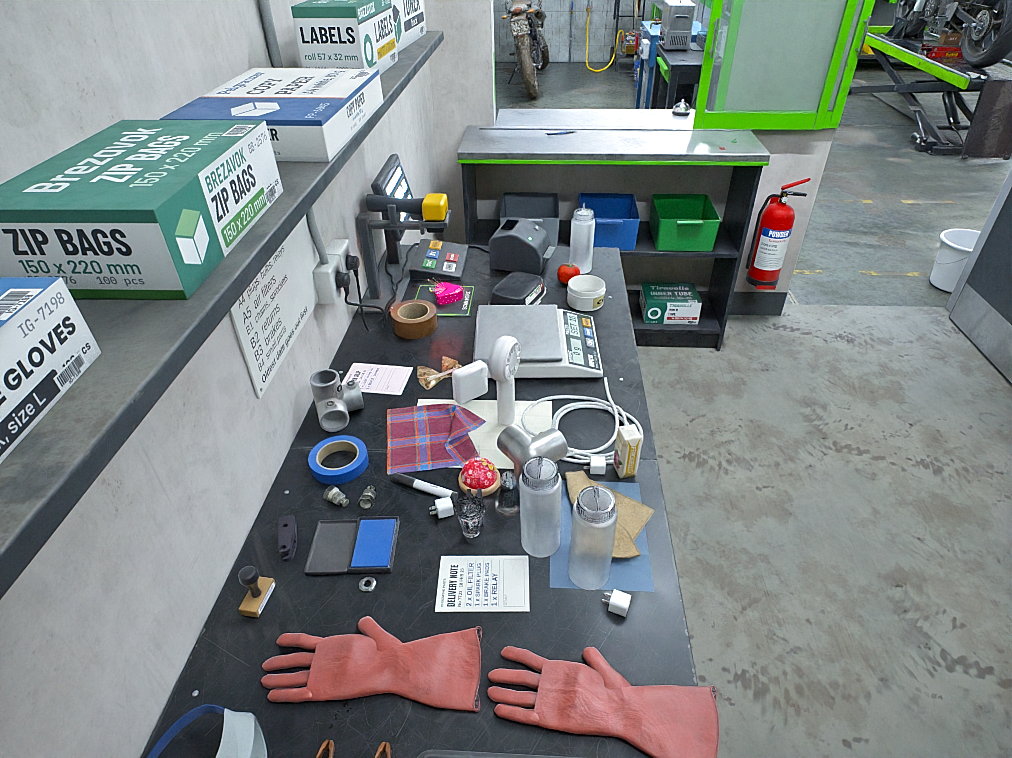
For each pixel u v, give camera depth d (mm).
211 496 995
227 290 553
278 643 937
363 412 1374
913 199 4586
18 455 384
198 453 954
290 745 833
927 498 2317
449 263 1880
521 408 1378
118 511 776
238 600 1007
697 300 2999
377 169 1912
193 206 540
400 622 973
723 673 1802
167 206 502
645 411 1367
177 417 896
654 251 2790
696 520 2245
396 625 969
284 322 1241
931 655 1839
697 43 4708
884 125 6061
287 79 958
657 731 827
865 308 3385
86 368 454
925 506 2287
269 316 1173
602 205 2975
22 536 340
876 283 3601
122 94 764
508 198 2979
